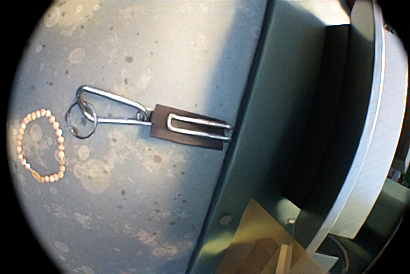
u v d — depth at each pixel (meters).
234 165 0.166
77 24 0.097
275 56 0.152
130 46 0.121
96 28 0.105
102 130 0.129
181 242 0.186
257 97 0.156
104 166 0.137
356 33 0.114
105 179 0.139
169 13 0.123
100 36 0.109
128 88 0.129
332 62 0.158
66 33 0.095
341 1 0.181
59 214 0.127
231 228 0.189
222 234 0.187
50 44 0.091
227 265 0.212
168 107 0.143
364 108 0.087
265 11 0.149
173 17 0.125
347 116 0.120
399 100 0.120
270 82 0.157
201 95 0.151
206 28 0.137
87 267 0.151
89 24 0.102
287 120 0.175
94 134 0.128
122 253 0.164
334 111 0.153
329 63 0.161
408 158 0.176
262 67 0.150
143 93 0.134
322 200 0.117
